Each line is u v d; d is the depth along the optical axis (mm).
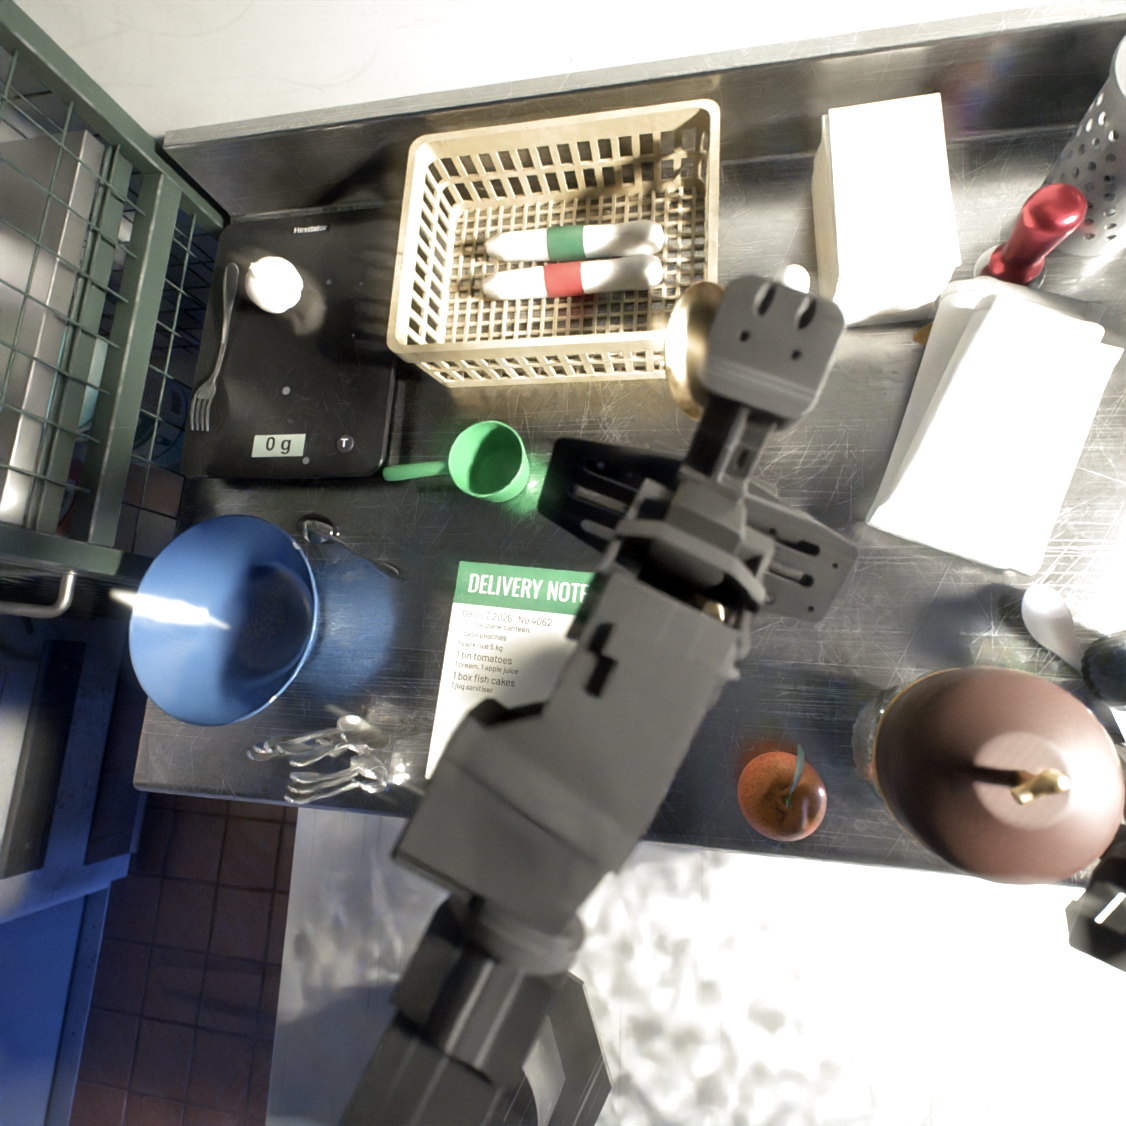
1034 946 521
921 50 522
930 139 521
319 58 600
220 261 709
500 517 619
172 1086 1484
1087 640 501
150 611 609
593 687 191
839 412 573
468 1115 188
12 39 548
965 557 509
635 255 605
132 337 656
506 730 188
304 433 644
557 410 628
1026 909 527
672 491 245
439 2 544
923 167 517
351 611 631
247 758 623
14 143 652
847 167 531
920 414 525
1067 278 556
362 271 668
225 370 679
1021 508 489
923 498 506
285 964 640
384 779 592
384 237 671
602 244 620
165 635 615
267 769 617
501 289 635
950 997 526
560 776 186
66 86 590
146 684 583
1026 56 522
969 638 517
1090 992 508
